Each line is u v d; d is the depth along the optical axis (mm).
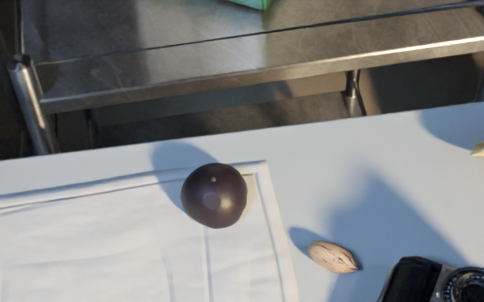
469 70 1979
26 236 750
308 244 743
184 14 891
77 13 894
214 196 733
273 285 721
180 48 866
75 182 781
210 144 801
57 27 884
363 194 769
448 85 1957
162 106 1937
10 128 1911
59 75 849
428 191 770
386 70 1983
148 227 753
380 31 874
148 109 1933
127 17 890
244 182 752
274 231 749
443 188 771
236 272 728
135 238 748
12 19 2089
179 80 844
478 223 751
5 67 1405
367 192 770
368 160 789
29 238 749
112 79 846
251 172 783
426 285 693
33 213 763
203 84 851
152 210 763
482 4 839
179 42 870
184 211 762
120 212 762
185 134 1566
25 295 720
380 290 718
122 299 716
